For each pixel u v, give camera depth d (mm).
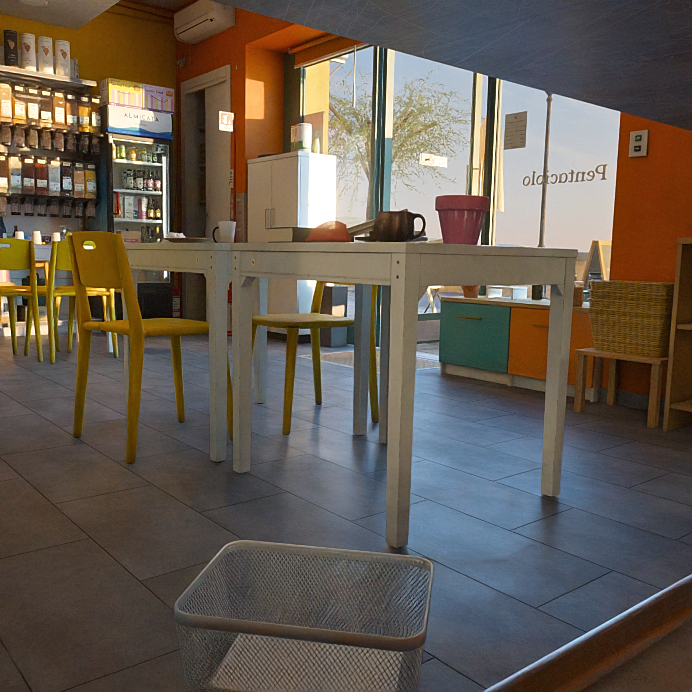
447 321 4358
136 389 2403
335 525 1901
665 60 268
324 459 2515
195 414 3175
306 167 5622
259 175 6013
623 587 1574
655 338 3112
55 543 1746
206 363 4655
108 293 4767
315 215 5730
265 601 1404
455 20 228
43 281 6033
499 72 290
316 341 3368
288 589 1531
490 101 4547
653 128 3352
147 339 5870
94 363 4557
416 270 1674
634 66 277
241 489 2176
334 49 5690
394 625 1359
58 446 2610
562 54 263
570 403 3596
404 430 1712
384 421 2714
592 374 3614
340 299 5587
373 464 2467
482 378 4237
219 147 6525
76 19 6119
